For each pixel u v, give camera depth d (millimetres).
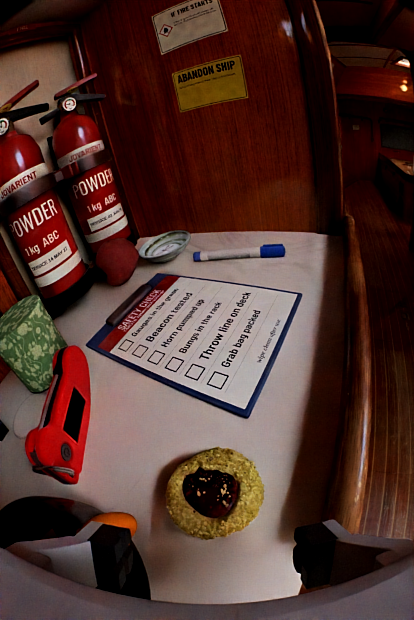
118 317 311
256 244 397
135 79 314
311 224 388
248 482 141
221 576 112
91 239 394
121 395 232
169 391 225
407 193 2170
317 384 197
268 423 183
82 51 259
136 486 165
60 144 288
